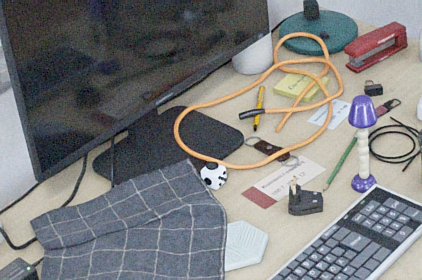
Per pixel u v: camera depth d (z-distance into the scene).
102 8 1.528
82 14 1.502
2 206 1.794
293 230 1.590
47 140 1.539
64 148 1.571
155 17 1.620
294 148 1.745
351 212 1.582
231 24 1.766
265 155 1.754
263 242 1.557
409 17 2.611
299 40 2.014
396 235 1.527
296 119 1.831
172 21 1.653
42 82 1.490
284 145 1.772
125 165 1.749
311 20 2.067
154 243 1.570
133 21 1.587
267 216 1.624
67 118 1.554
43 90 1.497
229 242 1.568
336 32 2.022
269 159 1.726
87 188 1.730
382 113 1.814
